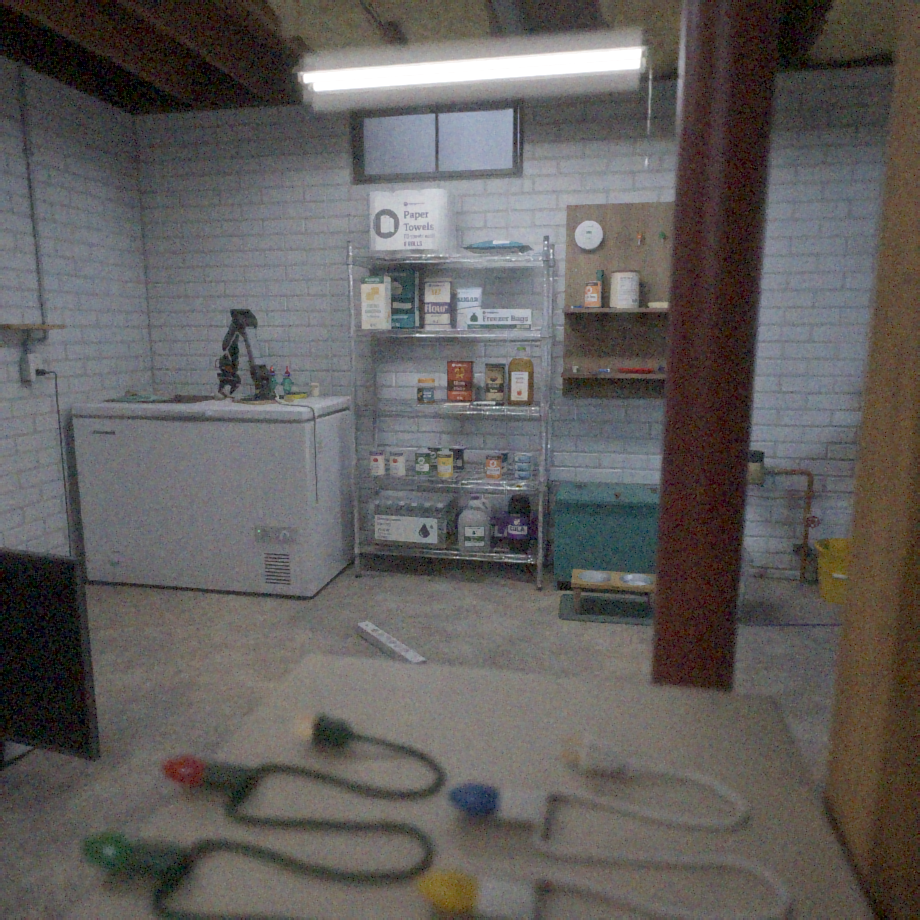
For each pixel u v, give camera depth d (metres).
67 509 3.169
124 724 2.191
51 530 3.249
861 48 2.940
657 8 2.533
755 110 0.681
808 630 2.871
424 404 3.320
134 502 3.279
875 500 0.457
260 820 0.493
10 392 2.999
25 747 2.044
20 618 1.893
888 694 0.432
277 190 3.627
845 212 3.142
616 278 3.221
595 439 3.524
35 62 3.275
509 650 2.695
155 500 3.256
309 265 3.664
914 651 0.424
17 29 3.171
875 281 0.470
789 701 2.322
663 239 3.271
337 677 0.704
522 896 0.407
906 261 0.422
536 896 0.419
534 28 3.304
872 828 0.448
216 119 3.626
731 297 0.709
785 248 3.213
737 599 0.780
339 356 3.715
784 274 3.236
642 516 3.172
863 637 0.470
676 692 0.674
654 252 3.288
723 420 0.730
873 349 0.470
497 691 0.676
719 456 0.737
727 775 0.548
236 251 3.728
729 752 0.578
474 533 3.342
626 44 2.339
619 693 0.672
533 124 3.338
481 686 0.685
